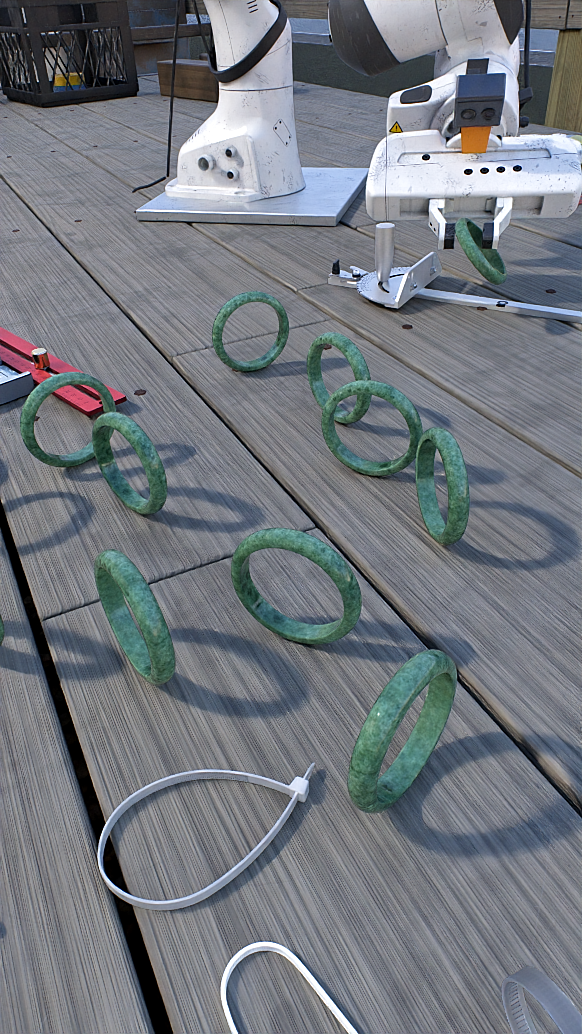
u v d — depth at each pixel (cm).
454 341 70.3
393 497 50.0
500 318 74.4
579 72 218.6
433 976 26.1
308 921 27.8
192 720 35.5
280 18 101.1
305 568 44.3
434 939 27.1
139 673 37.2
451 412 59.2
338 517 48.4
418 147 71.9
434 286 82.6
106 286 87.4
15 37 211.4
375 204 71.6
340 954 26.8
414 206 72.2
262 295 62.9
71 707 36.5
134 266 92.9
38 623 121.4
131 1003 25.8
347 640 39.4
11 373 66.4
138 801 32.1
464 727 34.6
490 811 31.1
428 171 70.7
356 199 115.3
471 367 65.6
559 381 62.7
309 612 41.2
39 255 98.2
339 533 47.0
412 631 41.3
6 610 42.4
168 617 41.3
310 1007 25.5
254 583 43.4
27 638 40.5
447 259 90.1
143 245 100.2
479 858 29.5
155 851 30.3
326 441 51.7
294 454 55.0
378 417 59.0
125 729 35.3
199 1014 25.5
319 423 58.6
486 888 28.5
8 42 229.7
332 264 90.4
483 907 27.9
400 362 67.2
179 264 92.8
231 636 40.0
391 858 29.6
